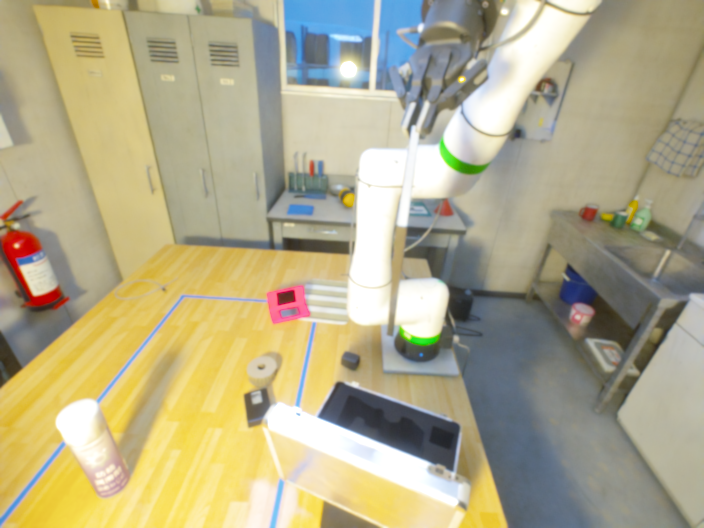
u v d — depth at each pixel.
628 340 2.222
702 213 1.965
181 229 2.162
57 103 1.839
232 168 1.963
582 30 2.006
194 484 0.765
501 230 2.632
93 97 1.806
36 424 0.865
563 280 2.555
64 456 0.801
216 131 1.867
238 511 0.724
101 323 1.196
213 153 1.925
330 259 1.680
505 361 2.274
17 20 1.606
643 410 1.735
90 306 2.159
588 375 2.208
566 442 1.792
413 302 1.002
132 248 2.241
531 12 0.498
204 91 1.773
